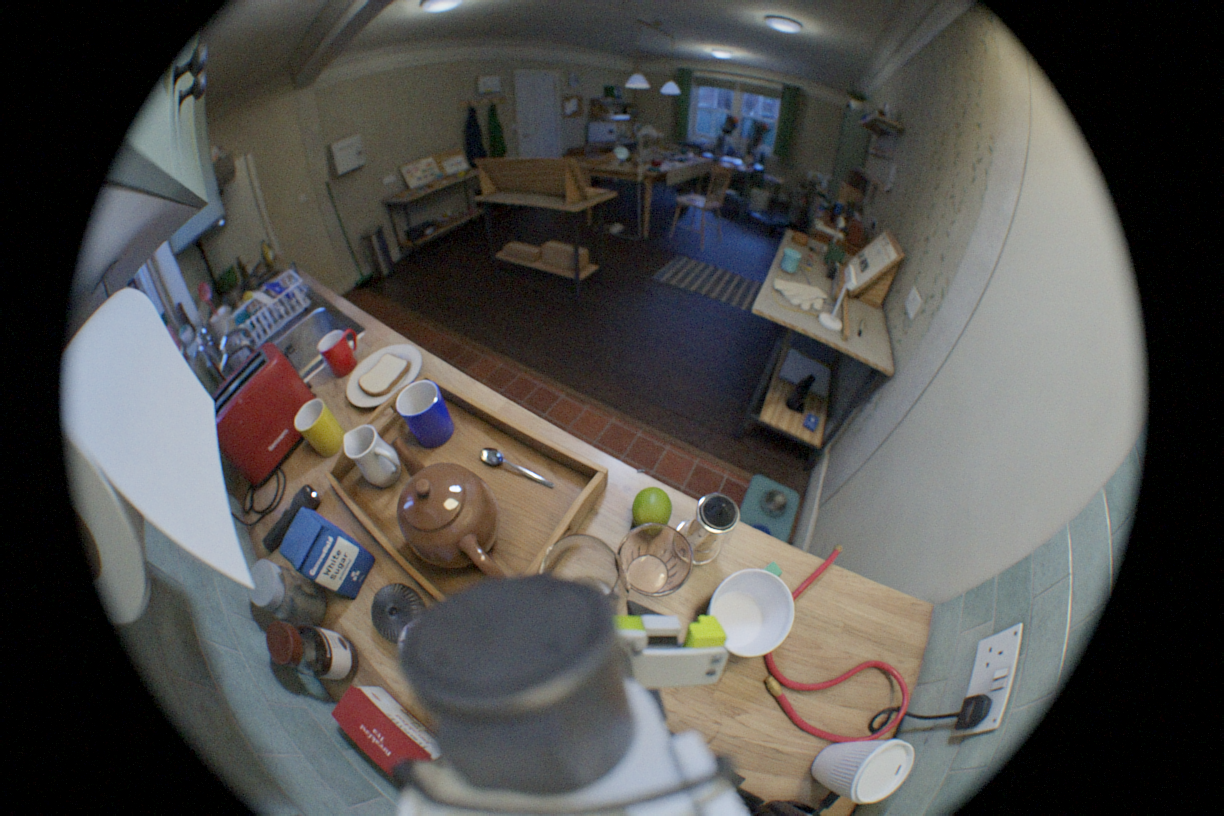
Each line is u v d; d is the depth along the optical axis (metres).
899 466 0.700
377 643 0.324
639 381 1.954
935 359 0.647
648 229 3.612
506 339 2.221
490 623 0.069
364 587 0.379
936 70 0.403
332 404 0.628
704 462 1.587
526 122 3.817
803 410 1.515
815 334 1.055
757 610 0.375
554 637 0.062
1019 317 0.282
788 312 1.135
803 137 4.241
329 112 1.670
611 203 4.344
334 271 2.669
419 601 0.358
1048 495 0.143
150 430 0.052
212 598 0.161
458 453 0.545
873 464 0.880
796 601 0.379
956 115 0.398
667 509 0.442
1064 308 0.137
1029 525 0.167
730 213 4.283
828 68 2.298
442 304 2.563
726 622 0.369
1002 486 0.266
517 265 2.981
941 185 0.644
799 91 3.633
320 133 1.733
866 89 2.131
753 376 1.989
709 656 0.148
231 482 0.441
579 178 1.829
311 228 2.213
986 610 0.179
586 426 1.737
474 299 2.589
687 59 4.142
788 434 1.453
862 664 0.282
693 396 1.876
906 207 1.046
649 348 2.153
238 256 1.312
